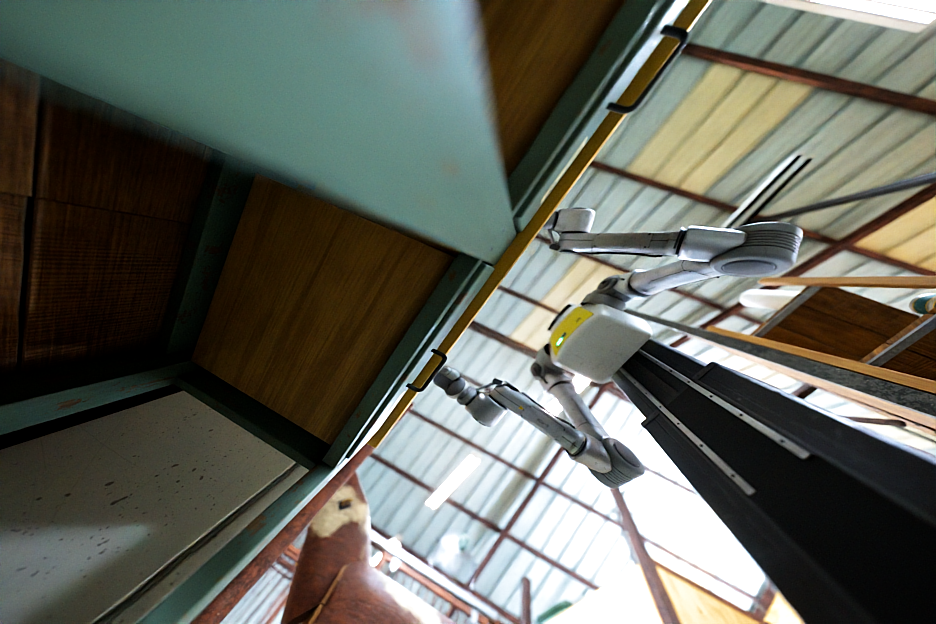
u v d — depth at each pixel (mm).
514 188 309
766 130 2241
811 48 1970
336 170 74
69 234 368
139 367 504
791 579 234
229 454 552
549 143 291
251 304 483
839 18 1865
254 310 483
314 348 463
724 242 423
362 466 4318
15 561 333
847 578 210
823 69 1983
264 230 445
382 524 4104
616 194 2885
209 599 301
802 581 228
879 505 219
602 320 669
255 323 489
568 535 3891
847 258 2465
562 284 3670
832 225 2395
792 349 849
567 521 3936
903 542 200
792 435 299
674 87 2311
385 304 411
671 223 2856
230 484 503
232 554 316
